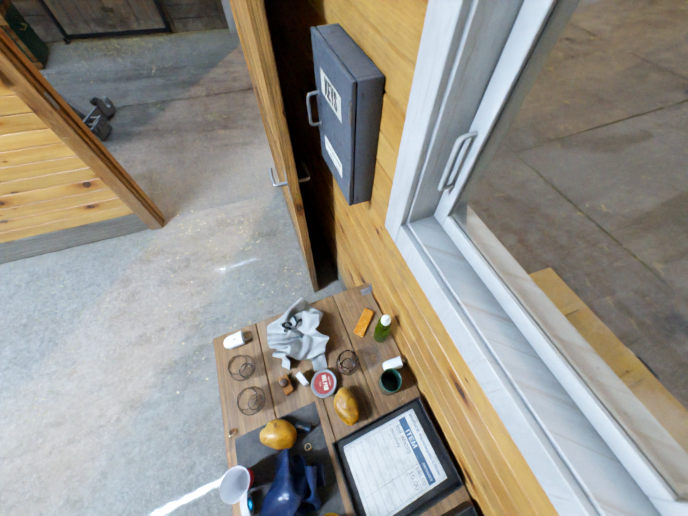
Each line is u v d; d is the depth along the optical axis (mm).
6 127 1527
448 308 601
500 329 554
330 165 930
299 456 902
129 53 3876
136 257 2180
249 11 697
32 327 1879
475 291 597
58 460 1515
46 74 3511
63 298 1989
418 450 935
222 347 1102
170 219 2391
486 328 554
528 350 534
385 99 616
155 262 2161
